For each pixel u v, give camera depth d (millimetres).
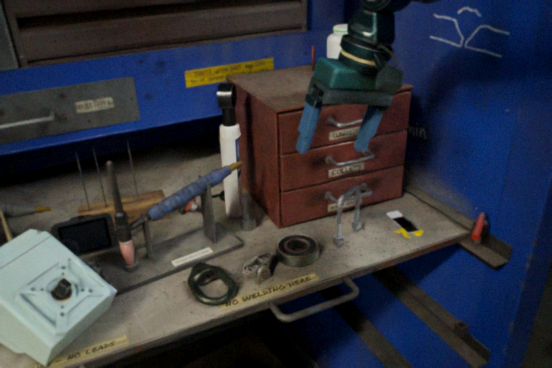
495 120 763
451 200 895
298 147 671
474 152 818
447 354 1010
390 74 549
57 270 642
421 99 908
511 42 705
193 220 922
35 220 951
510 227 778
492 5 721
